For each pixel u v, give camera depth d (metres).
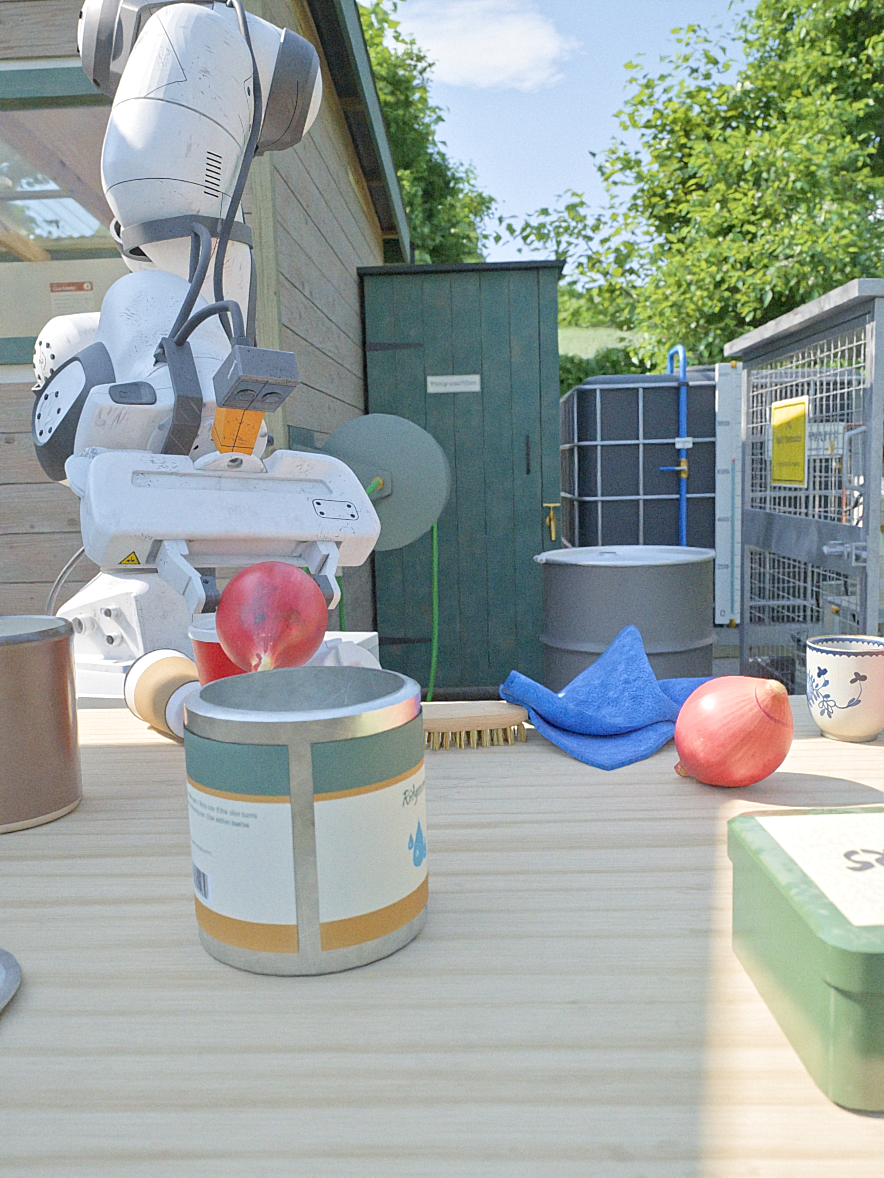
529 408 3.813
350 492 0.711
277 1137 0.319
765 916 0.380
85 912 0.489
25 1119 0.332
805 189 13.554
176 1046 0.372
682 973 0.414
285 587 0.600
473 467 3.852
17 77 2.204
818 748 0.726
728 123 28.484
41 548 2.353
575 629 2.559
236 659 0.602
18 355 2.284
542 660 3.940
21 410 2.312
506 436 3.831
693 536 3.892
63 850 0.571
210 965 0.432
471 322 3.780
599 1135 0.316
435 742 0.756
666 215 30.040
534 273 3.747
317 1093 0.341
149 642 1.087
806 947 0.332
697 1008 0.387
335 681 0.509
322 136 2.992
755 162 13.859
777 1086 0.337
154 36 0.790
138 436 0.672
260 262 2.242
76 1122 0.330
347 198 3.529
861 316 2.256
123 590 1.095
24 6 2.193
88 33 0.860
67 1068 0.360
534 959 0.429
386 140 3.793
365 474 2.367
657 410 3.834
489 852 0.549
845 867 0.367
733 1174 0.297
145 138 0.769
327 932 0.417
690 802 0.620
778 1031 0.370
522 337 3.780
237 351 0.613
